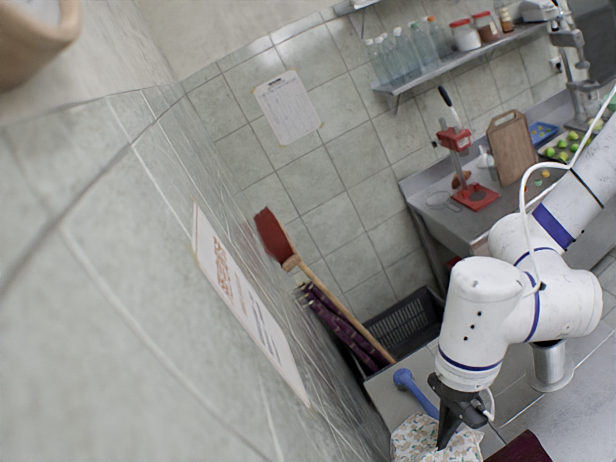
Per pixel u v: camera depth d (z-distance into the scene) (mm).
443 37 1869
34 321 129
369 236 2141
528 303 474
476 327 481
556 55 2074
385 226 2146
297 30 1692
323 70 1787
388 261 2226
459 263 522
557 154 1777
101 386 150
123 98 470
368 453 834
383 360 2057
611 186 519
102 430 131
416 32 1827
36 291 140
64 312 154
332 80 1814
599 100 2012
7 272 124
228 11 1583
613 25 3671
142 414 168
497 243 645
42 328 132
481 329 479
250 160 1845
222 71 1673
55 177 203
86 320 169
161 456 159
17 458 80
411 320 2420
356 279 2211
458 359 508
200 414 229
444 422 603
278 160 1879
